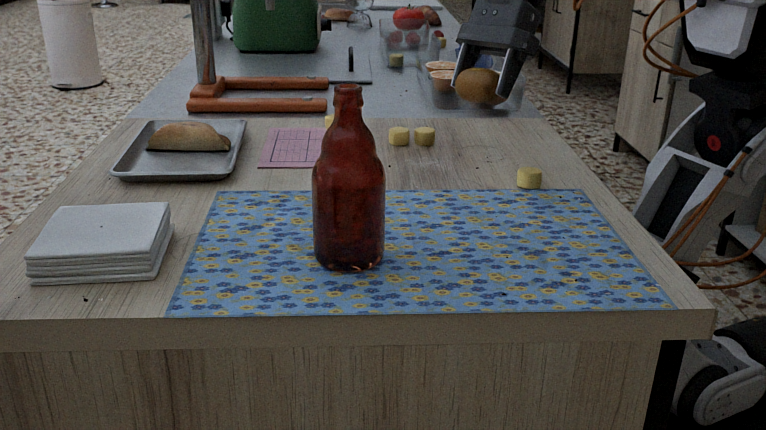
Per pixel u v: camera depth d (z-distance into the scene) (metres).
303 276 0.696
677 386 1.450
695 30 1.199
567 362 0.673
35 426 0.670
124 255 0.671
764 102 1.202
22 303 0.644
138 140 1.026
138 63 5.572
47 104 4.461
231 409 0.674
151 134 1.082
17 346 0.631
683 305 0.660
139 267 0.677
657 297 0.670
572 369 0.677
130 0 8.809
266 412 0.678
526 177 0.907
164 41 6.415
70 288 0.670
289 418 0.683
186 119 1.109
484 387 0.680
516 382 0.679
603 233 0.797
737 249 2.691
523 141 1.099
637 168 3.568
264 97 1.312
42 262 0.662
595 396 0.692
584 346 0.666
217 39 1.827
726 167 1.283
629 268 0.722
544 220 0.826
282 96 1.321
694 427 1.569
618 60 4.831
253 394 0.668
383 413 0.686
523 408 0.693
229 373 0.656
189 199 0.869
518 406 0.692
